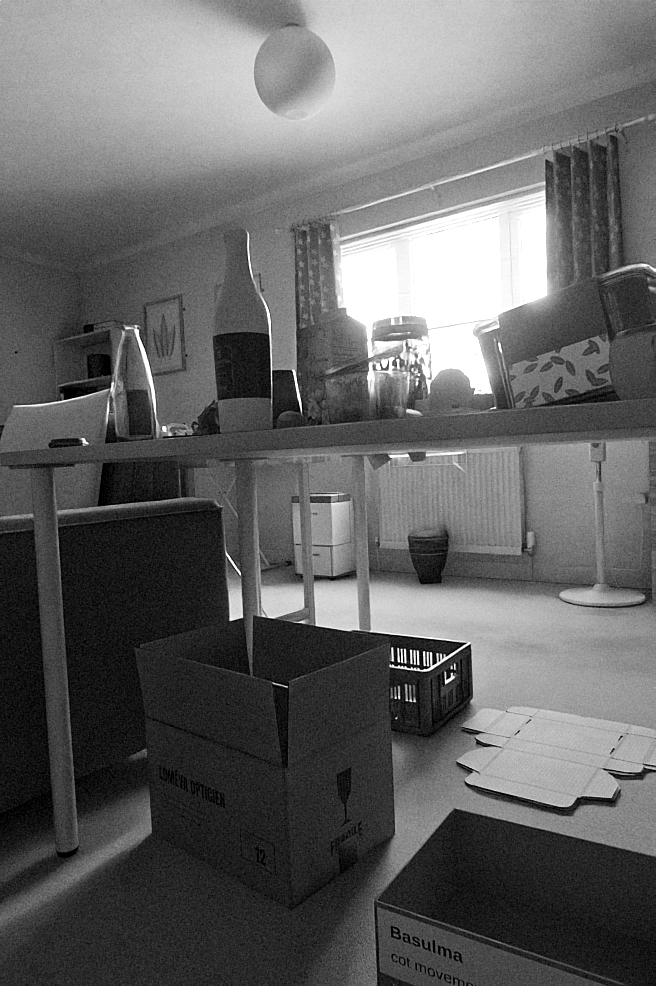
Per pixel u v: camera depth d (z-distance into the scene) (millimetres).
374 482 4288
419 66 3152
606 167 3339
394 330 1470
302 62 2693
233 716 1118
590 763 1503
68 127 3563
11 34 2779
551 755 1552
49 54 2928
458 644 1947
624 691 1963
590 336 873
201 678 1158
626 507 3418
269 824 1086
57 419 1694
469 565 3927
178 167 4107
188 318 5177
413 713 1718
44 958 982
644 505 3360
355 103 3458
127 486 1701
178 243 5191
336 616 3080
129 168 4088
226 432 946
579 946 954
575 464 3553
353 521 4141
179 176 4235
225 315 926
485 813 1331
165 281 5302
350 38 2917
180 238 5175
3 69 3019
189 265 5136
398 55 3058
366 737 1208
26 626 1301
